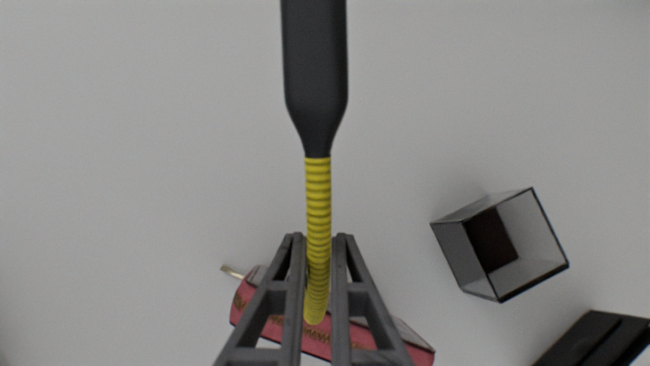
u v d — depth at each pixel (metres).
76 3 0.409
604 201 0.448
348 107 0.428
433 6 0.453
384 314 0.076
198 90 0.413
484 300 0.420
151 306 0.384
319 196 0.080
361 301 0.083
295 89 0.072
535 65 0.458
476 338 0.414
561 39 0.466
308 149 0.078
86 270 0.381
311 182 0.080
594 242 0.441
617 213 0.448
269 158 0.413
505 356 0.416
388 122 0.431
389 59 0.440
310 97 0.073
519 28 0.461
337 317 0.076
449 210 0.427
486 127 0.443
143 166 0.398
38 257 0.378
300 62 0.071
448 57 0.448
